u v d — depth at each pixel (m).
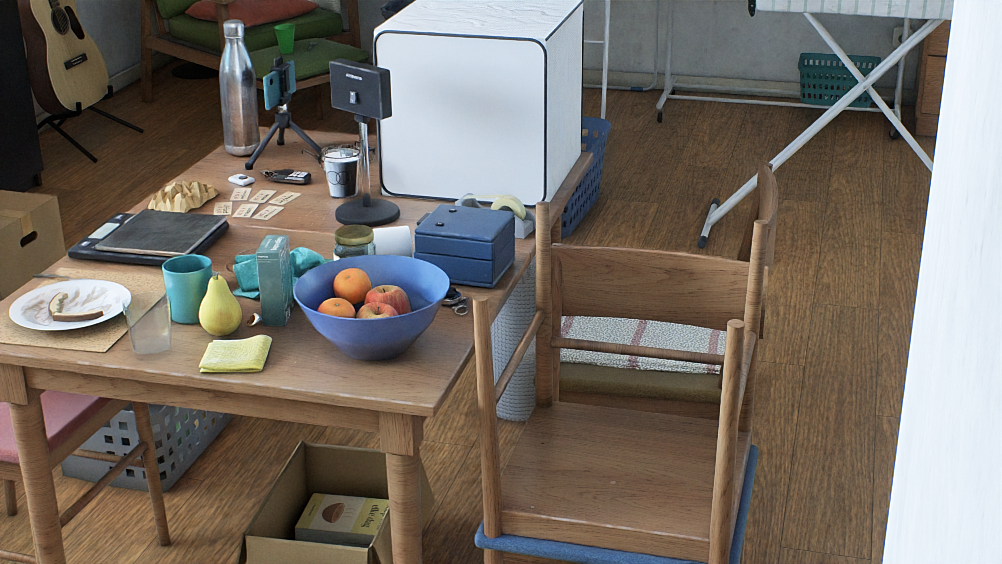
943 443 0.719
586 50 6.208
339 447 2.994
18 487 3.207
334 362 2.157
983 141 0.666
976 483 0.552
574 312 2.504
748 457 2.386
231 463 3.297
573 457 2.305
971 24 0.812
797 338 3.884
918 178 5.084
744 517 2.224
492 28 2.694
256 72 5.260
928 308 0.936
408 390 2.071
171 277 2.250
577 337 2.867
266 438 3.403
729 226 4.664
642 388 2.685
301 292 2.183
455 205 2.650
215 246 2.595
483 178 2.767
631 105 5.961
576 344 2.407
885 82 5.924
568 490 2.212
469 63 2.674
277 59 2.956
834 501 3.125
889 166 5.209
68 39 5.355
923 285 1.015
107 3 6.101
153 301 2.364
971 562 0.542
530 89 2.664
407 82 2.724
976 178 0.683
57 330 2.263
